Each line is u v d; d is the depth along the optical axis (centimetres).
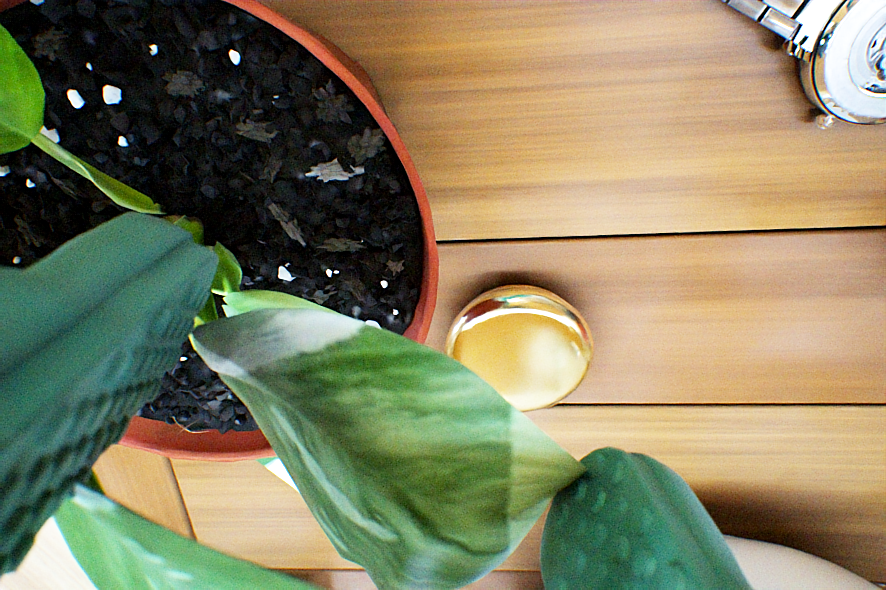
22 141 9.9
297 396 7.4
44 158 11.9
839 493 25.7
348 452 7.4
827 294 21.3
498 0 17.3
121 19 10.6
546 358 20.8
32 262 13.3
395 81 18.4
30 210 12.7
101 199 12.3
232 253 12.3
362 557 8.0
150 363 6.0
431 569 7.8
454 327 20.8
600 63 17.9
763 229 20.3
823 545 27.2
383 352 6.7
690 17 17.3
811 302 21.5
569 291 21.7
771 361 22.7
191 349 14.2
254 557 29.6
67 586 81.1
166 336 5.9
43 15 10.9
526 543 28.2
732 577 6.1
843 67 16.7
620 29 17.5
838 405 23.7
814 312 21.6
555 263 21.2
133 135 11.6
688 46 17.6
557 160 19.4
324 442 7.5
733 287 21.3
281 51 10.8
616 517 7.2
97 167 12.1
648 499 6.9
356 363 6.9
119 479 27.4
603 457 8.1
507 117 18.8
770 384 23.2
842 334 22.0
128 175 11.8
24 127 9.8
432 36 17.8
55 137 11.6
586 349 20.7
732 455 25.0
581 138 19.0
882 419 23.7
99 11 10.8
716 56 17.7
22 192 12.5
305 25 17.8
